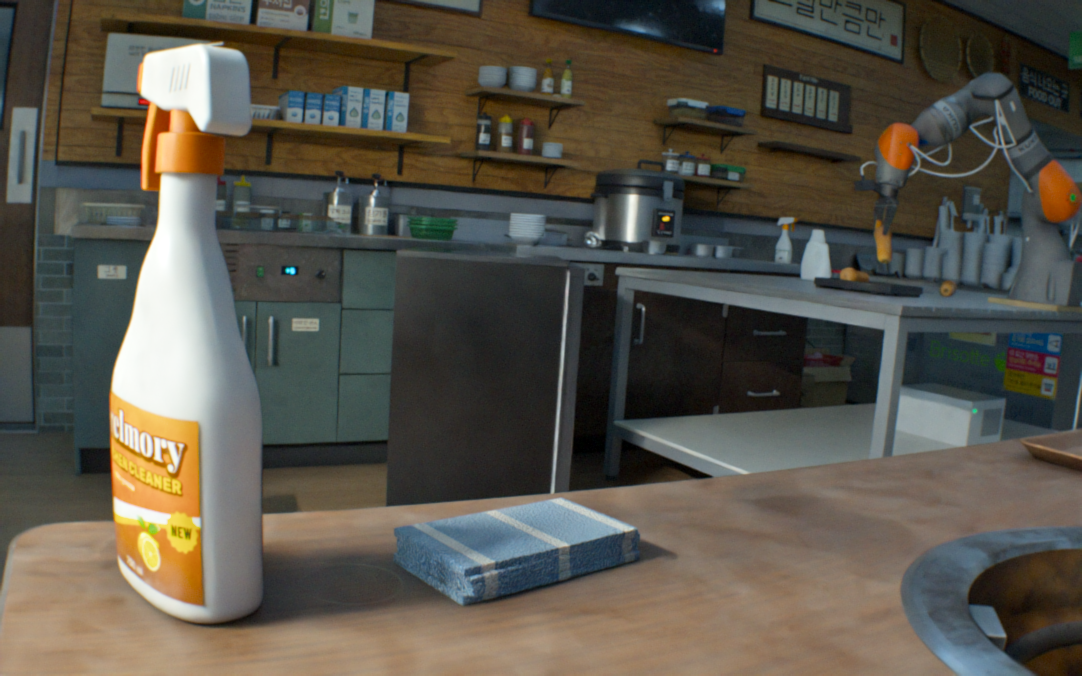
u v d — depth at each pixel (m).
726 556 0.536
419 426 2.619
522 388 2.626
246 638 0.375
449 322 2.589
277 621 0.397
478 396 2.620
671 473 3.482
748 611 0.453
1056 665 0.582
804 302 2.460
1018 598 0.565
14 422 3.202
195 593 0.374
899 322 2.174
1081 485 0.741
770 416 3.570
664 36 4.248
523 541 0.484
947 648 0.403
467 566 0.441
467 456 2.639
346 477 3.086
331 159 3.641
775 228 4.929
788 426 3.388
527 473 2.657
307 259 3.026
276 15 3.212
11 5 2.960
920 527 0.610
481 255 2.574
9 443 2.992
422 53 3.504
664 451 3.018
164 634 0.366
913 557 0.545
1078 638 0.533
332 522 0.544
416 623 0.412
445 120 3.865
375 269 3.153
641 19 4.172
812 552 0.550
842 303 2.325
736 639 0.418
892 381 2.191
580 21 4.015
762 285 2.647
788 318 4.089
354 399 3.178
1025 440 0.859
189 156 0.381
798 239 5.027
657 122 4.361
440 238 3.481
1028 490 0.721
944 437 3.242
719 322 3.887
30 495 2.477
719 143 4.617
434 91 3.821
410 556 0.477
